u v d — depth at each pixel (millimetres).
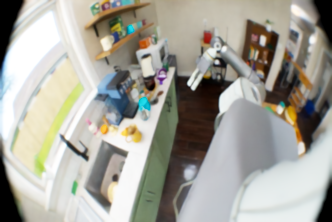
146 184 664
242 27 1367
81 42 500
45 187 202
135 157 597
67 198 366
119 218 375
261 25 1084
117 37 731
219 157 91
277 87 1894
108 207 484
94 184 593
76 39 445
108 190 600
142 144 646
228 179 75
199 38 1905
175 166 1388
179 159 1440
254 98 175
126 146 651
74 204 371
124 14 915
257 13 987
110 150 812
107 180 705
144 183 631
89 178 554
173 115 1425
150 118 764
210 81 2110
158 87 975
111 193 613
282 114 666
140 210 563
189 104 2037
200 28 1749
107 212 405
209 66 434
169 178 1298
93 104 743
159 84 1001
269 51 1284
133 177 522
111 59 893
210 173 85
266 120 97
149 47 1161
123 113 798
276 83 2002
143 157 592
